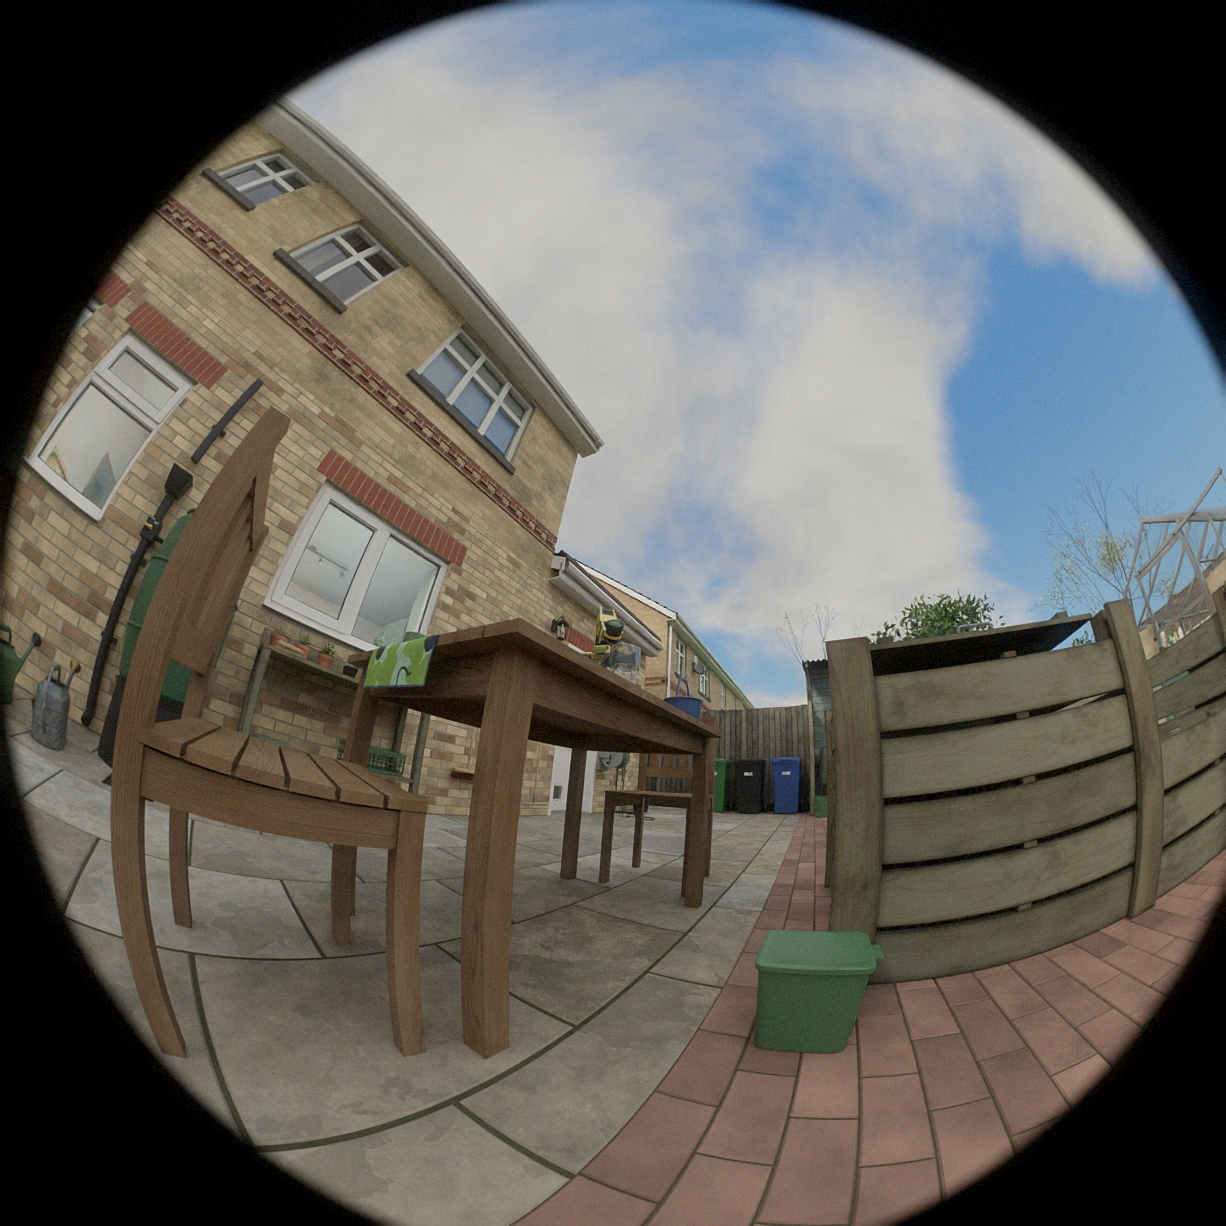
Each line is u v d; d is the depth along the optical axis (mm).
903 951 476
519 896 1107
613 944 814
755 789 5108
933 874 525
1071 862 328
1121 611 398
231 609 439
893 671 1031
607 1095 246
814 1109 172
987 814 511
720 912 1094
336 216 1127
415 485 2557
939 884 507
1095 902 227
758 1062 309
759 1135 146
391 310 2077
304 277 1175
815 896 1181
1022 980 231
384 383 2170
